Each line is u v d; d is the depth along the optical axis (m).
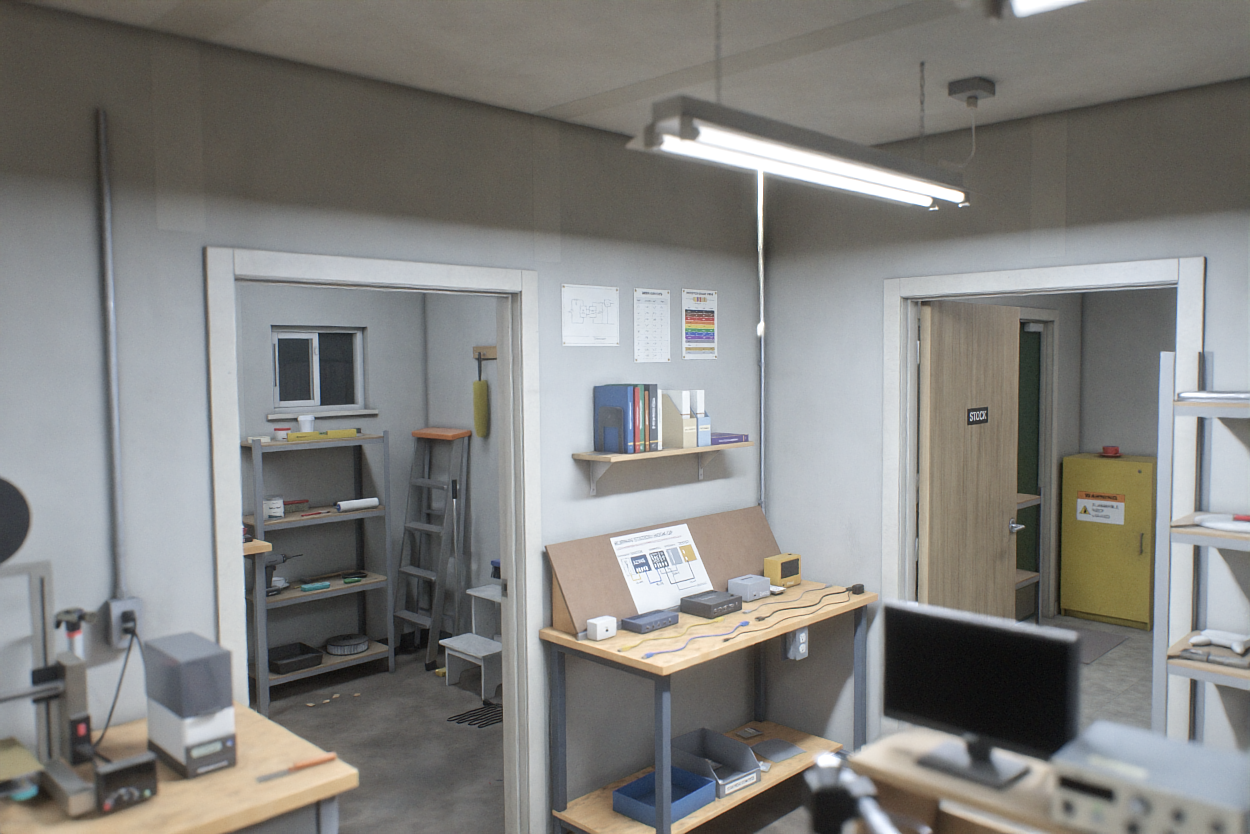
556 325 3.370
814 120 3.378
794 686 4.182
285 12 2.287
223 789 2.028
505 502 3.351
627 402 3.377
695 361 3.900
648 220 3.678
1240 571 2.974
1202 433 3.027
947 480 3.964
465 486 5.734
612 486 3.592
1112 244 3.187
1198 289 3.005
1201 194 2.998
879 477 3.840
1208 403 2.661
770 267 4.163
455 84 2.897
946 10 2.312
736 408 4.098
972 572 4.188
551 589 3.397
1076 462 6.510
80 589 2.329
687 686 3.937
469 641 5.317
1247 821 1.168
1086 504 6.477
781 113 3.277
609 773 3.635
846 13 2.328
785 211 4.094
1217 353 2.989
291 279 2.677
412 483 5.891
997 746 1.451
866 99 3.108
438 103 2.996
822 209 3.965
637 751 3.739
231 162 2.550
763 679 4.181
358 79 2.801
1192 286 3.017
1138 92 3.055
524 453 3.273
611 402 3.434
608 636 3.231
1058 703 1.384
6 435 2.209
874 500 3.861
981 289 3.495
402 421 5.953
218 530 2.547
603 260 3.518
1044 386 6.510
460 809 3.868
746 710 4.223
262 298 5.300
